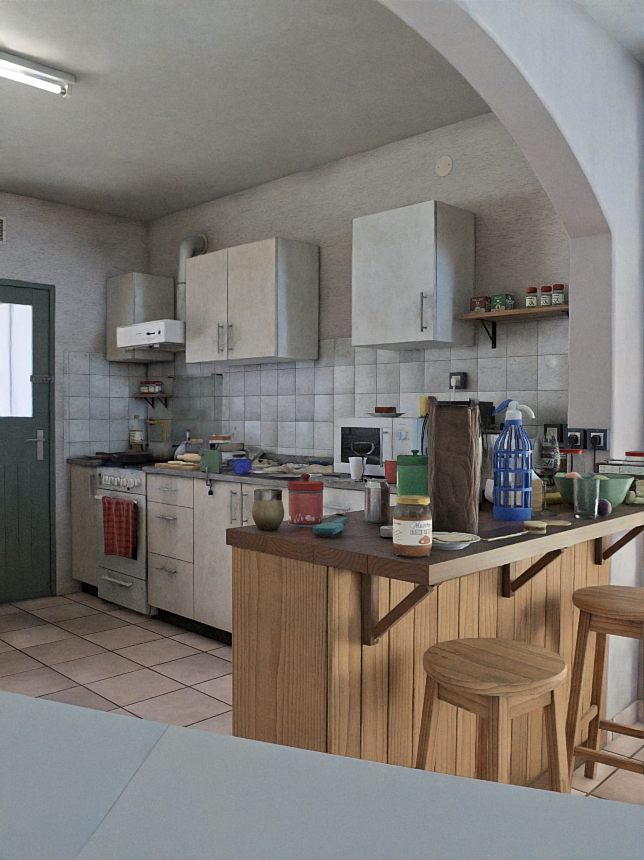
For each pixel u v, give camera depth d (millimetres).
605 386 2619
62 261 4756
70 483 4837
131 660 3550
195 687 3204
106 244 4981
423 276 3146
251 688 1765
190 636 3945
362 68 2854
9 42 2619
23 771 818
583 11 2388
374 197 3746
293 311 3886
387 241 3281
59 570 4792
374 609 1630
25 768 822
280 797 746
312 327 3990
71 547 4850
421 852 667
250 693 1768
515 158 3182
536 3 2157
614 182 2576
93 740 853
